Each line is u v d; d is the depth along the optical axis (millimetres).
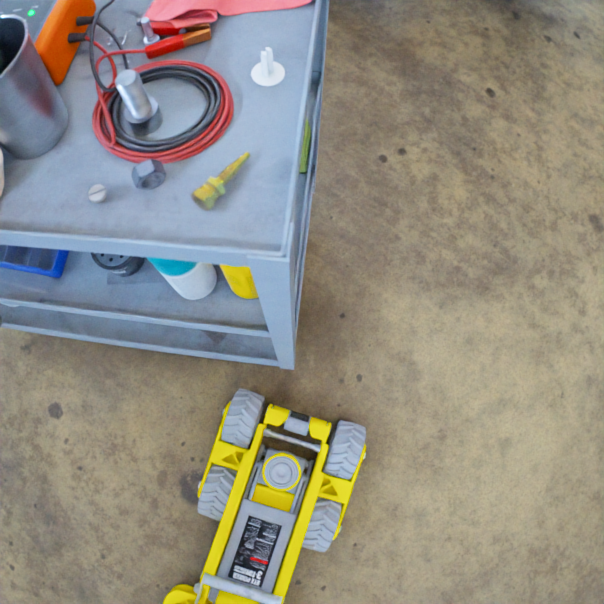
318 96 759
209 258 371
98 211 391
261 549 988
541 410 1191
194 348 1029
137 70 411
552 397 1198
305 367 1220
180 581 1093
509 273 1275
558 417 1185
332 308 1253
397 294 1262
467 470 1159
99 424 1184
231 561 967
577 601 1059
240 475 1039
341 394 1205
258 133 406
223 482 1044
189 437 1180
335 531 1016
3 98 309
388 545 1117
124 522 1127
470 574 1094
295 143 404
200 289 673
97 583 1085
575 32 1502
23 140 369
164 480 1154
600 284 1269
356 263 1280
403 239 1296
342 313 1250
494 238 1298
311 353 1228
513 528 1120
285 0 442
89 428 1181
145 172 373
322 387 1209
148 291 716
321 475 1045
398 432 1183
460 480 1153
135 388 1206
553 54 1466
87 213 391
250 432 1068
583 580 1074
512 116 1394
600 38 1503
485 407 1195
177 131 408
